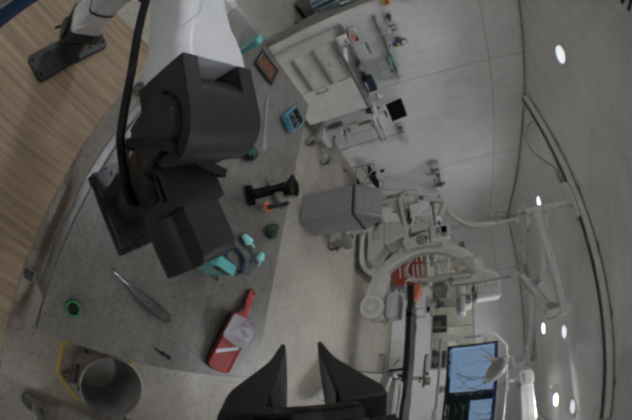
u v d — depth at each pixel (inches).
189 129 5.42
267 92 42.73
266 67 43.48
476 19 79.94
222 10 6.80
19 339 21.76
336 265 132.75
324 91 108.80
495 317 154.79
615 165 37.68
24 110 11.49
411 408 146.95
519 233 157.27
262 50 43.84
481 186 166.98
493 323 153.09
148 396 39.76
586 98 46.50
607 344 31.23
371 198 101.93
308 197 114.81
